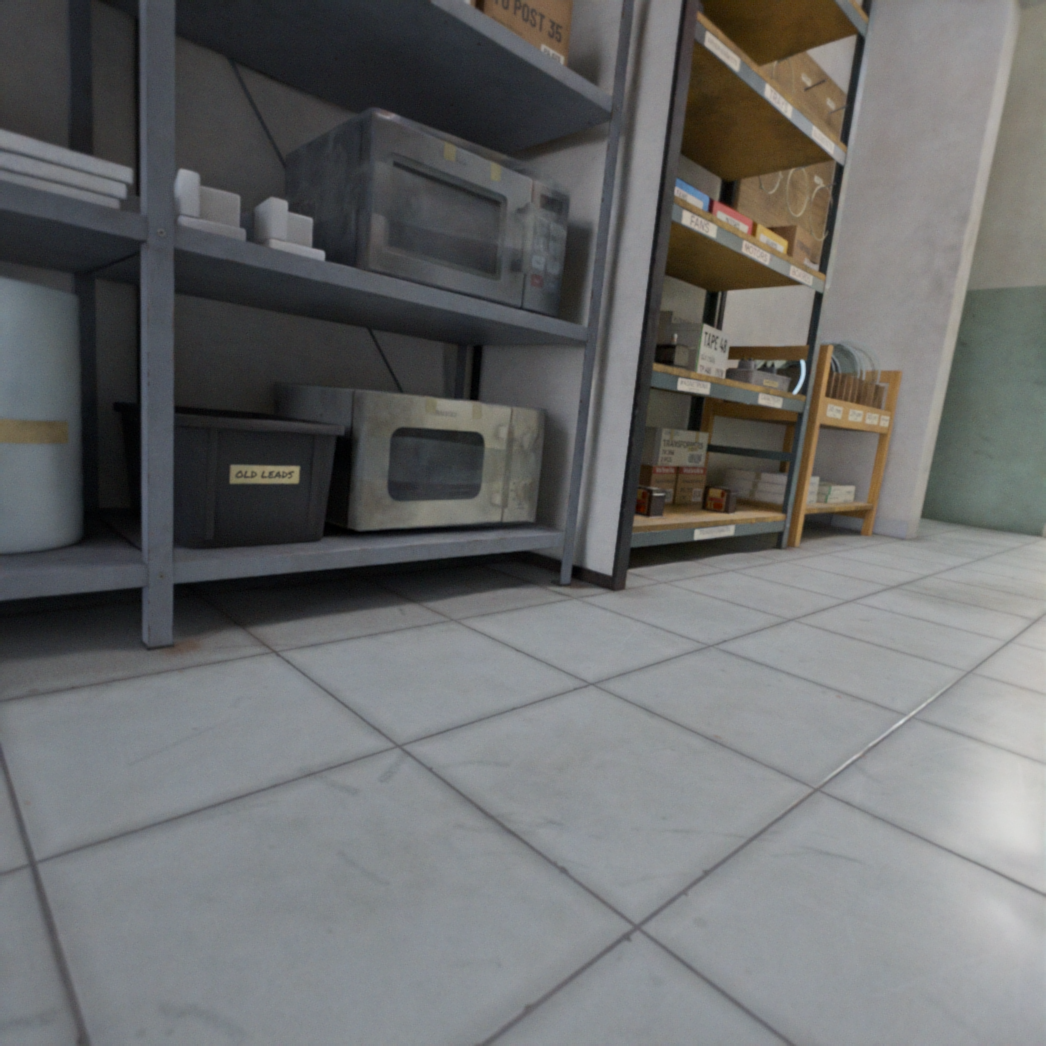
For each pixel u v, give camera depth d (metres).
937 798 0.712
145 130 0.793
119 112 1.157
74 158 0.777
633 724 0.819
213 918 0.457
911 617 1.494
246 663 0.889
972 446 3.710
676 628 1.237
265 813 0.576
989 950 0.498
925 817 0.672
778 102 1.737
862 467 2.964
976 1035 0.423
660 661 1.052
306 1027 0.385
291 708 0.774
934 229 2.716
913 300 2.784
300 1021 0.388
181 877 0.492
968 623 1.490
